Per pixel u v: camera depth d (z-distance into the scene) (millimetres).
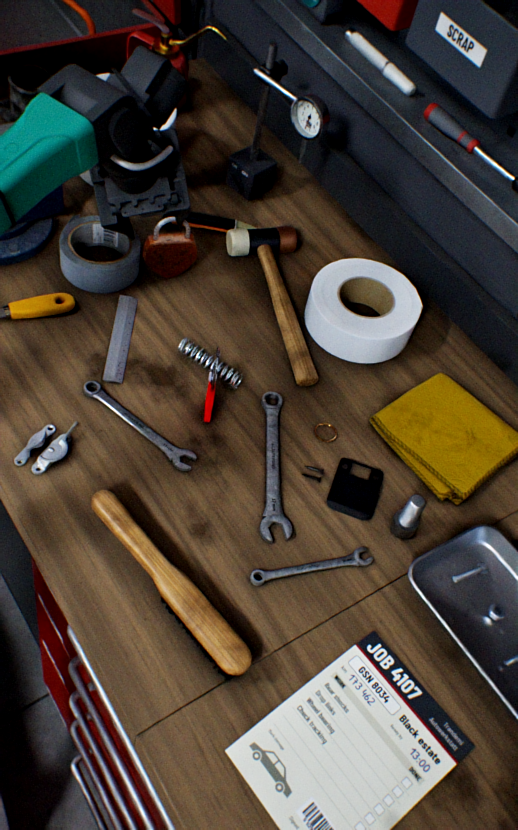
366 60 1144
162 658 916
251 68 1480
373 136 1328
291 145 1462
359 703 918
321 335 1202
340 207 1406
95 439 1068
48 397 1095
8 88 1523
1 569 1792
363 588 999
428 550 1042
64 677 1429
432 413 1159
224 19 1549
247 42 1515
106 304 1205
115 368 1134
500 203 1006
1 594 1871
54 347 1145
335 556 1018
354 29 1153
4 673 1775
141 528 961
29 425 1066
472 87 893
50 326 1166
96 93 839
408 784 878
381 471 1096
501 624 983
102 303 1205
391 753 893
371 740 897
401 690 933
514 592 1010
